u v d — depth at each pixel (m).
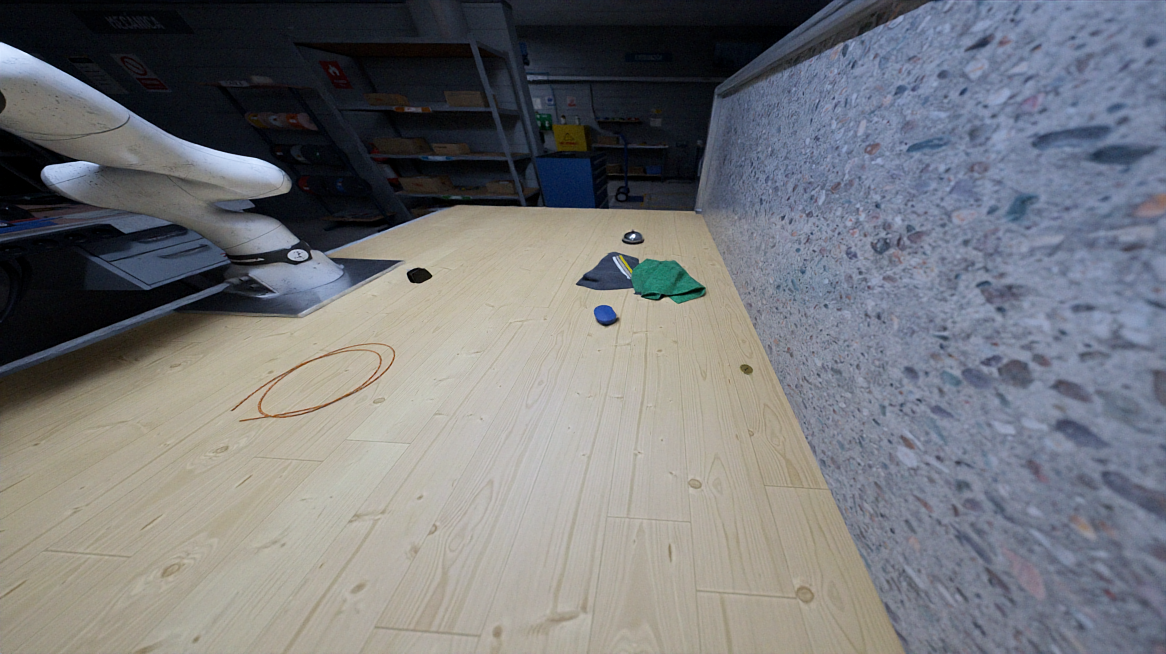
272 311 0.591
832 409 0.325
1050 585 0.147
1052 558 0.147
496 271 0.792
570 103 5.002
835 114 0.353
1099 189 0.138
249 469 0.332
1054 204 0.154
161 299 1.635
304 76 2.079
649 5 3.535
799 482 0.328
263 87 2.015
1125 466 0.126
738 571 0.261
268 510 0.298
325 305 0.632
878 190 0.277
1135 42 0.130
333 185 2.421
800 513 0.302
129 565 0.259
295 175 2.662
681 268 0.770
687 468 0.340
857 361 0.291
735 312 0.631
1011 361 0.168
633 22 4.113
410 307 0.631
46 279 1.040
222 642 0.222
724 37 4.318
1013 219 0.171
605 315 0.580
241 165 0.522
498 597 0.245
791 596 0.248
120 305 1.577
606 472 0.335
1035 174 0.162
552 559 0.267
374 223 2.933
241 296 0.640
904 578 0.226
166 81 2.151
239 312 0.588
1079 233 0.144
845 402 0.305
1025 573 0.156
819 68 0.395
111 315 1.495
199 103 2.251
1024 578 0.157
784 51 0.450
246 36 1.928
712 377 0.465
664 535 0.284
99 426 0.376
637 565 0.264
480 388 0.439
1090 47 0.144
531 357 0.500
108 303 1.592
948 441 0.200
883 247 0.267
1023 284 0.165
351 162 2.540
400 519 0.292
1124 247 0.130
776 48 0.487
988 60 0.189
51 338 1.332
